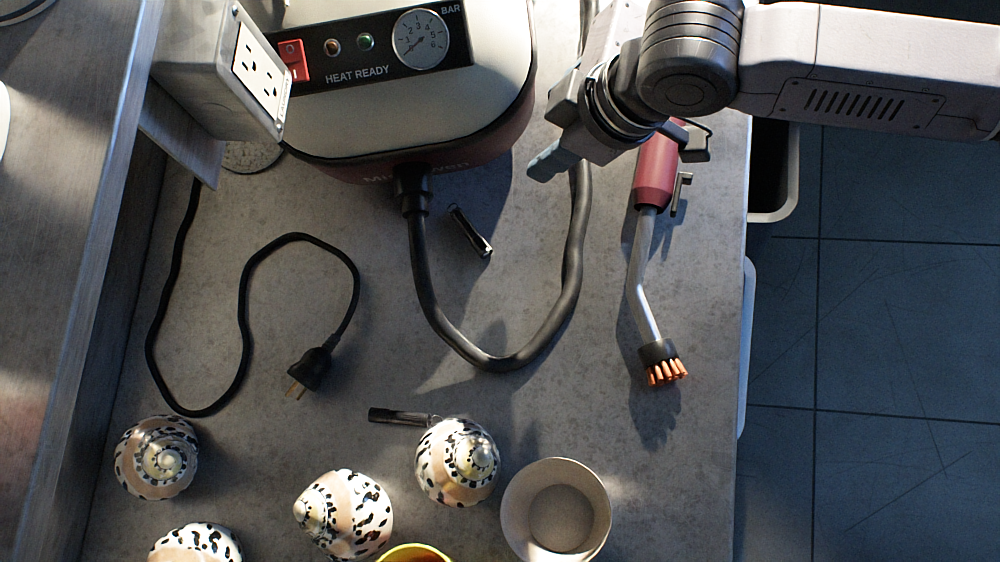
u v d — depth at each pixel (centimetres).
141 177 104.8
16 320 53.5
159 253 106.0
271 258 103.5
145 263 106.0
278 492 96.2
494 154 95.7
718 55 64.2
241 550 94.2
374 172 94.2
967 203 182.4
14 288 54.1
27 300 53.8
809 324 181.2
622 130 73.1
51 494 52.3
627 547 89.0
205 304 103.3
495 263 98.9
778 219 130.1
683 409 91.6
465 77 83.9
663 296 94.9
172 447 93.5
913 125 67.1
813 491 173.1
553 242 98.5
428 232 101.2
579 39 104.3
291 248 103.4
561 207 99.4
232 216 105.7
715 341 92.8
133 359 103.0
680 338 93.5
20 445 51.4
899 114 66.3
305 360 96.4
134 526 97.8
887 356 177.3
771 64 64.1
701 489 89.3
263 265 103.4
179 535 91.3
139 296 105.0
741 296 93.7
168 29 61.2
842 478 172.8
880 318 179.3
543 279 97.6
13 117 57.3
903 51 63.8
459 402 95.5
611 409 92.8
